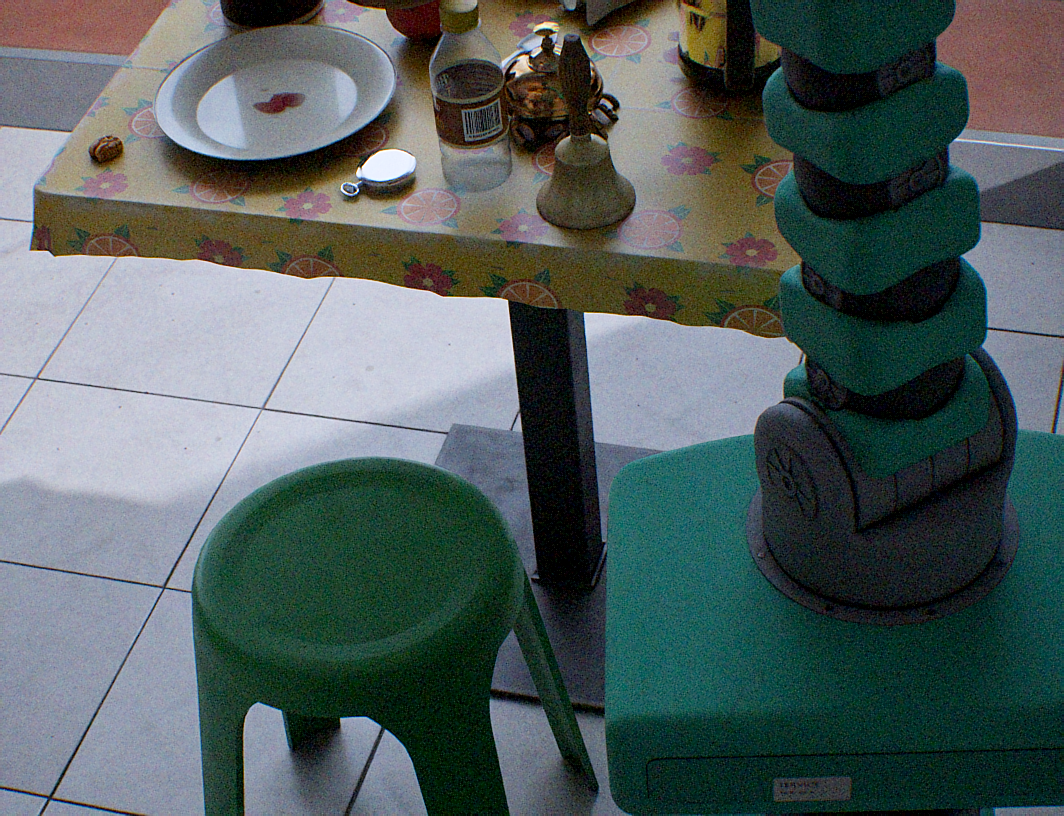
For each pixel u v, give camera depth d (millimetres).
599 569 2538
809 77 1268
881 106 1256
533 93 1885
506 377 2830
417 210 1846
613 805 2300
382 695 1874
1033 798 1423
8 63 3537
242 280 3040
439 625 1902
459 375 2842
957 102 1279
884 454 1382
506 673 2442
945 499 1430
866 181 1276
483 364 2854
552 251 1790
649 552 1518
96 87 3454
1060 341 2775
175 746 2421
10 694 2503
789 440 1413
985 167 3065
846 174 1274
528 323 2284
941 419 1391
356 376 2862
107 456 2794
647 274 1775
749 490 1553
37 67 3518
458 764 1941
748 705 1407
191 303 3013
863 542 1416
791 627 1453
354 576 1961
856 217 1310
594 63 1915
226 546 2001
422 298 2969
